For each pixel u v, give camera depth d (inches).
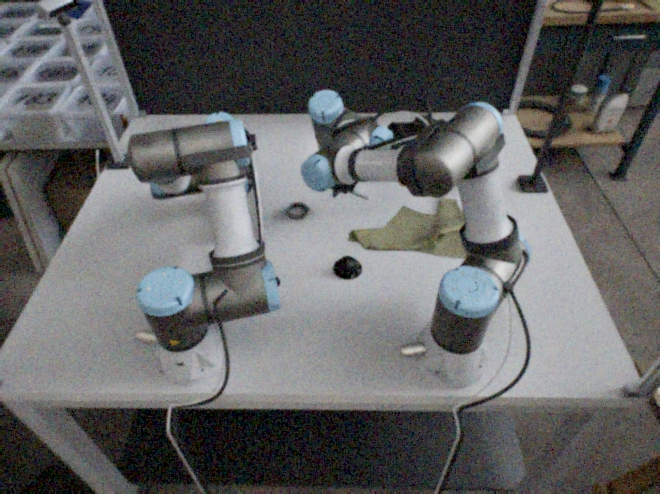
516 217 45.70
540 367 34.73
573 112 107.65
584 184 102.44
